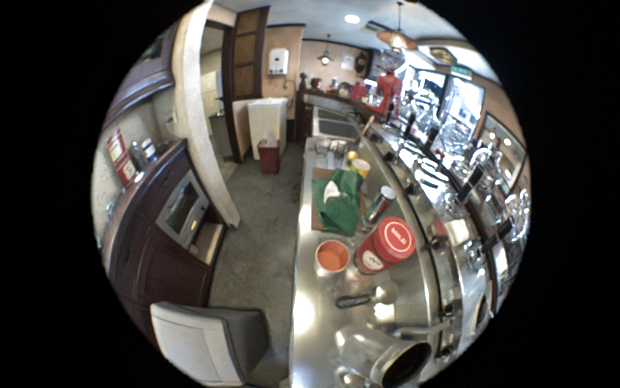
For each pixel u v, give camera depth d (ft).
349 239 1.335
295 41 3.786
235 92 3.851
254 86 3.752
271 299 2.693
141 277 0.503
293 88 5.887
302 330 0.704
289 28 3.093
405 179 1.209
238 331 1.049
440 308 0.425
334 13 1.701
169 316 0.363
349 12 1.433
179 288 1.338
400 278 0.901
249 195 4.968
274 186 5.433
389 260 0.760
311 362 0.473
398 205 1.155
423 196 0.936
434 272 0.657
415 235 0.902
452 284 0.419
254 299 2.606
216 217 3.380
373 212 1.174
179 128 1.497
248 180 5.527
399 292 0.843
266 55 4.296
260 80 3.604
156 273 0.891
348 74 7.250
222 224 3.638
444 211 0.755
